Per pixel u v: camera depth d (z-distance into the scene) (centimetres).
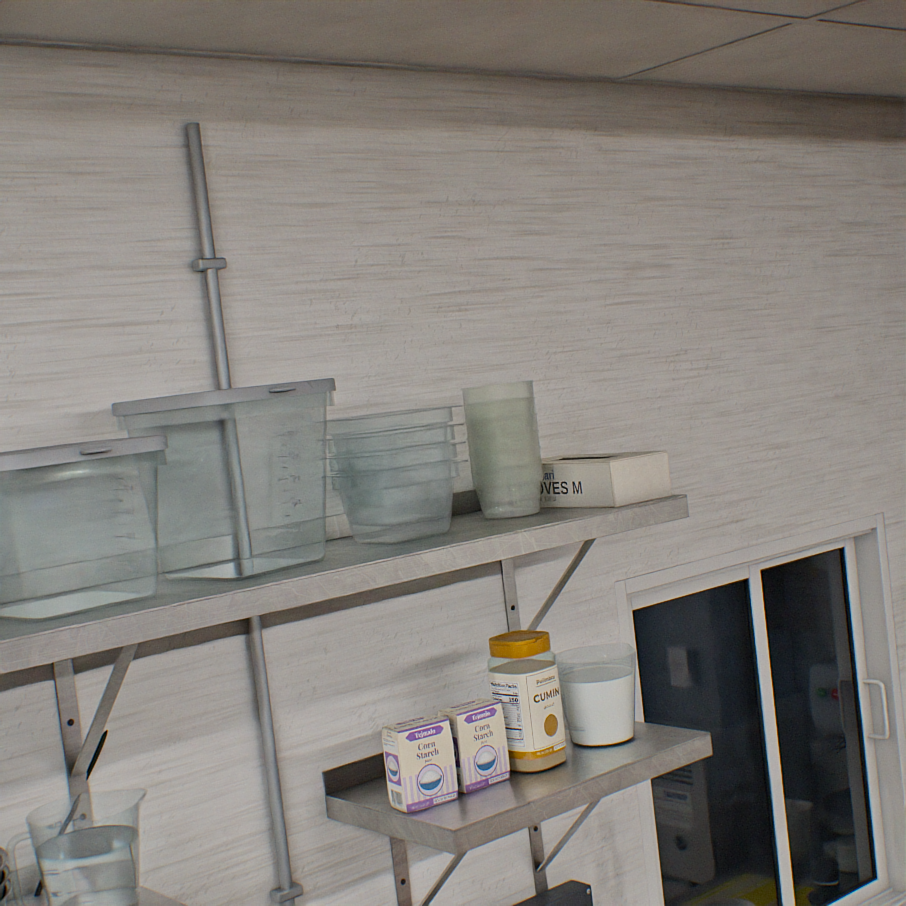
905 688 306.3
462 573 228.4
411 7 188.5
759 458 277.3
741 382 274.5
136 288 193.4
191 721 196.6
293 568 182.1
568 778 204.2
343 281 215.4
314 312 211.8
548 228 243.1
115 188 191.9
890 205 308.7
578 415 246.2
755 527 275.8
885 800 308.3
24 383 182.9
